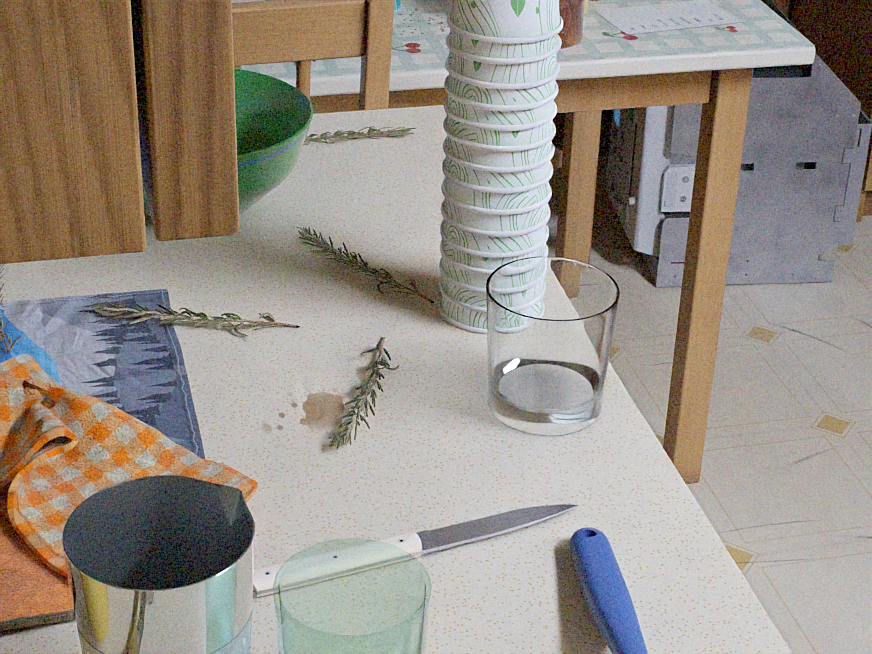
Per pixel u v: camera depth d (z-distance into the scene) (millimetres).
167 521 855
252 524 813
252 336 1219
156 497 848
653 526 1035
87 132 337
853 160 3117
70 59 328
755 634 949
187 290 1276
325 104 2188
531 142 1162
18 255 347
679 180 3109
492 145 1157
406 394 1158
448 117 1180
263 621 947
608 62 2180
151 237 1350
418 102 2218
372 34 1774
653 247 3191
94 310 1244
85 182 342
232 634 806
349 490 1059
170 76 336
